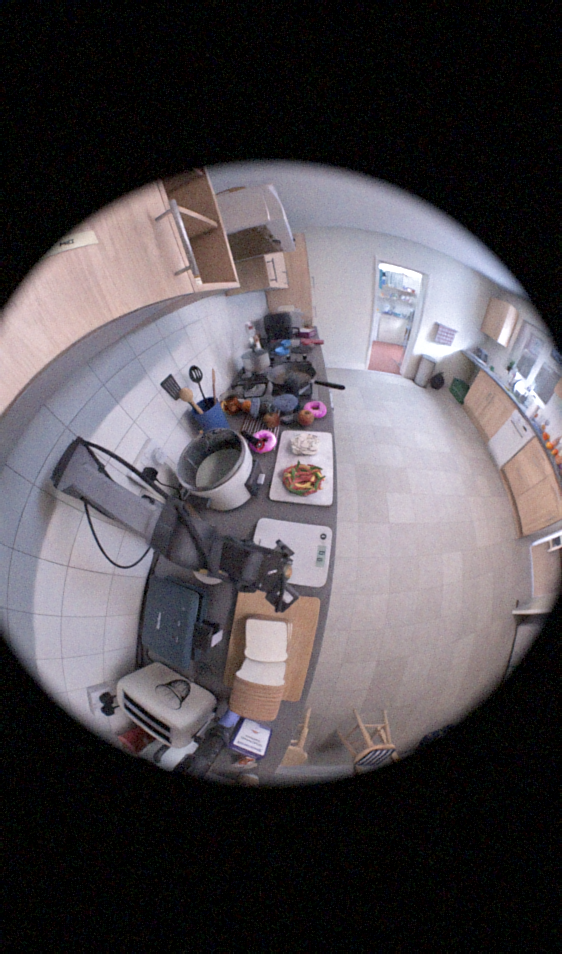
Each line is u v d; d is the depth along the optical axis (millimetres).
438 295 787
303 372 820
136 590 380
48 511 159
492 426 1039
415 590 844
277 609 185
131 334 295
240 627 326
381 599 897
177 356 513
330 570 392
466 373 1523
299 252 818
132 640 288
